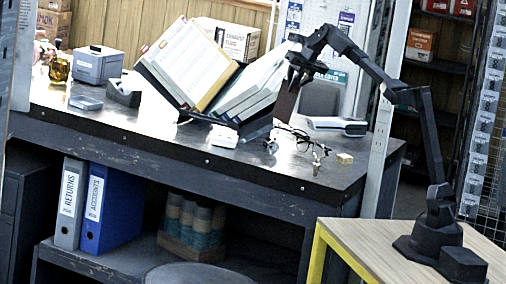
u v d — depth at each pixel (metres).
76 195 3.408
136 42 7.608
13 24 1.506
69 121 3.311
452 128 6.455
